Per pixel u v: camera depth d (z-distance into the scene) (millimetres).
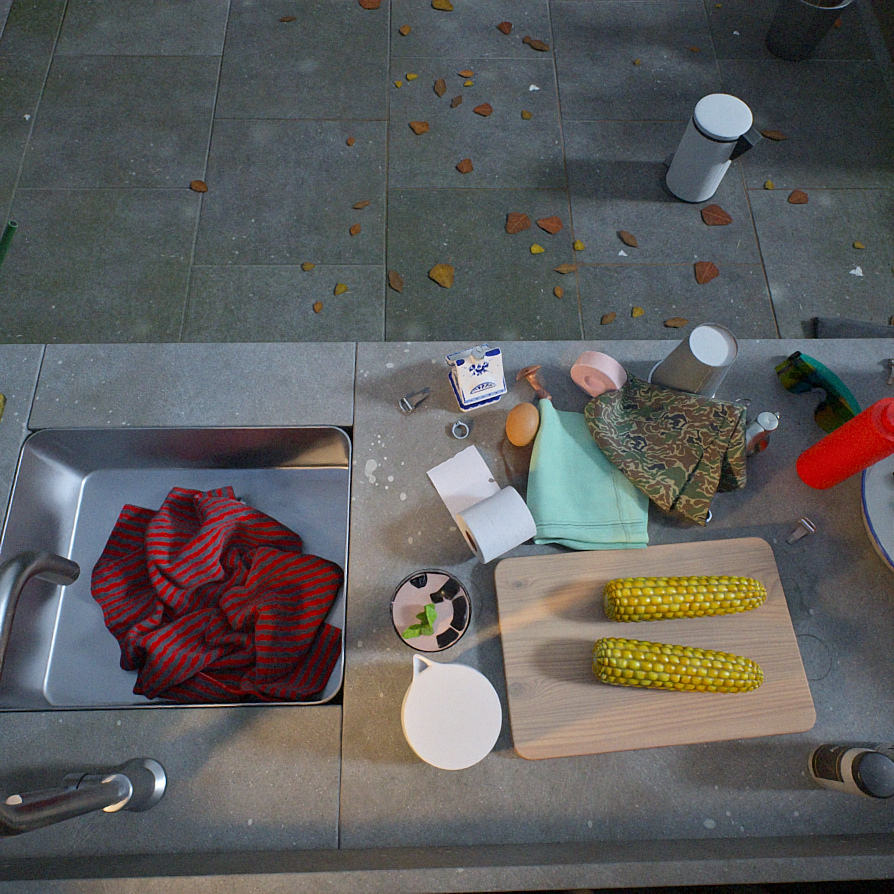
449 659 751
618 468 820
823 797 709
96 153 2176
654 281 2048
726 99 1951
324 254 2055
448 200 2141
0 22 2381
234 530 907
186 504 944
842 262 2090
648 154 2232
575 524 793
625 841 685
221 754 710
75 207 2095
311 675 875
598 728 712
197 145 2199
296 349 890
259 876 586
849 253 2103
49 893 577
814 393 884
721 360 777
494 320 1983
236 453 928
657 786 709
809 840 670
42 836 679
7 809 462
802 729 717
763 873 596
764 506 826
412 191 2151
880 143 2274
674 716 718
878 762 638
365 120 2258
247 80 2308
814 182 2205
